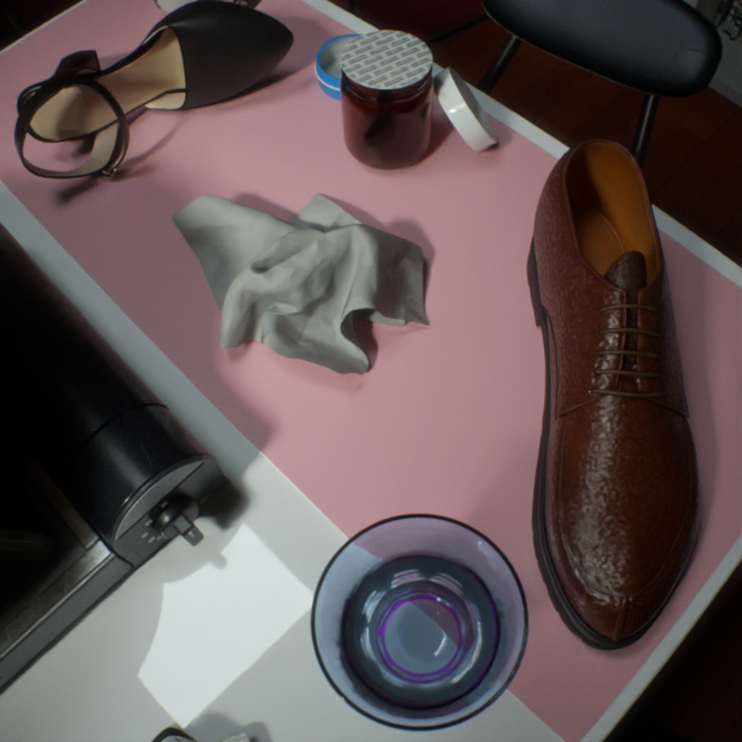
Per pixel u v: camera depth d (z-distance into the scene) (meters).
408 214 0.550
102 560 0.388
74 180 0.575
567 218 0.420
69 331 0.425
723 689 1.019
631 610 0.365
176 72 0.598
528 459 0.460
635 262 0.385
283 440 0.469
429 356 0.495
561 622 0.413
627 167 0.448
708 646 1.050
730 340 0.496
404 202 0.555
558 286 0.422
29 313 0.424
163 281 0.527
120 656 0.410
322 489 0.454
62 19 0.679
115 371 0.417
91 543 0.392
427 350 0.497
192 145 0.588
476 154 0.577
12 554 0.392
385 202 0.556
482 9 1.665
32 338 0.414
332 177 0.568
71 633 0.416
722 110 1.569
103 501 0.376
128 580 0.431
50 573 0.390
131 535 0.390
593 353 0.383
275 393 0.484
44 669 0.406
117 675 0.405
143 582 0.431
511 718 0.392
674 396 0.396
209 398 0.483
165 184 0.569
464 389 0.483
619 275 0.382
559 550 0.385
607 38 0.752
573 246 0.410
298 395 0.483
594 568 0.371
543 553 0.414
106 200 0.564
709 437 0.464
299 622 0.420
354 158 0.577
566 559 0.381
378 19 1.493
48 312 0.429
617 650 0.405
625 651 0.404
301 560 0.436
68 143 0.595
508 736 0.388
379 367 0.491
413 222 0.546
